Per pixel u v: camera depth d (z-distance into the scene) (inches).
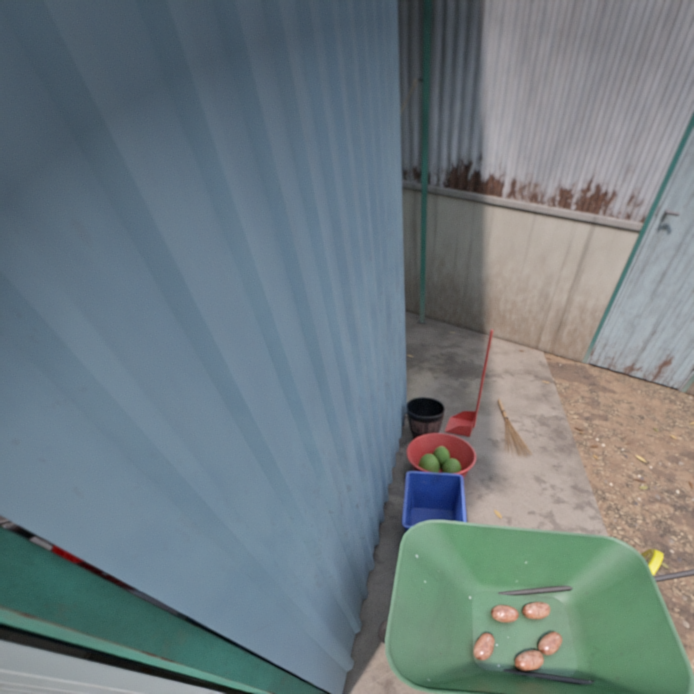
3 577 8.17
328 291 25.69
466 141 94.72
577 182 90.32
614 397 107.29
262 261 16.12
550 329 118.91
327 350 27.64
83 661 12.04
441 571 37.51
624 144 81.81
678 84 72.41
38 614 8.98
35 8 7.18
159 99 10.74
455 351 119.33
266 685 22.70
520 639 38.16
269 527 20.36
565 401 102.88
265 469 19.08
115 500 10.40
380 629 40.89
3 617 8.93
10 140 7.31
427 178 99.54
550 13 73.64
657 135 78.56
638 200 86.92
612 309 106.33
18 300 7.25
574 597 40.98
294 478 23.34
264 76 16.11
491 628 38.71
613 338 111.72
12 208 7.43
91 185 8.98
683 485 81.03
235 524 15.73
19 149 7.47
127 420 9.99
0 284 6.97
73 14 7.72
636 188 86.11
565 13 72.75
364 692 45.63
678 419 101.61
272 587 20.64
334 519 33.03
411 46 86.87
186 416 13.00
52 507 8.71
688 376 109.67
